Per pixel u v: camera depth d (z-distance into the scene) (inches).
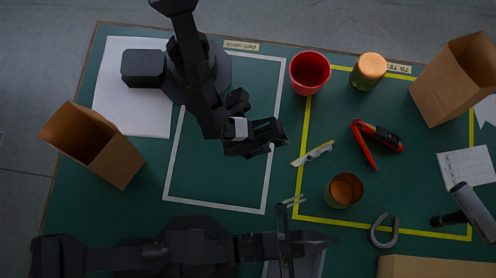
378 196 43.95
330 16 83.41
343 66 47.99
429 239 42.76
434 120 44.45
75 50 80.56
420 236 42.84
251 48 48.42
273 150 45.15
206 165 44.59
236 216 43.17
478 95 37.63
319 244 30.08
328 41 81.84
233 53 48.21
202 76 32.24
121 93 46.58
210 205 43.42
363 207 43.61
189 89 32.97
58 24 82.14
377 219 43.16
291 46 48.61
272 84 47.24
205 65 32.16
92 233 42.42
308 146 45.33
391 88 47.36
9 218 71.42
